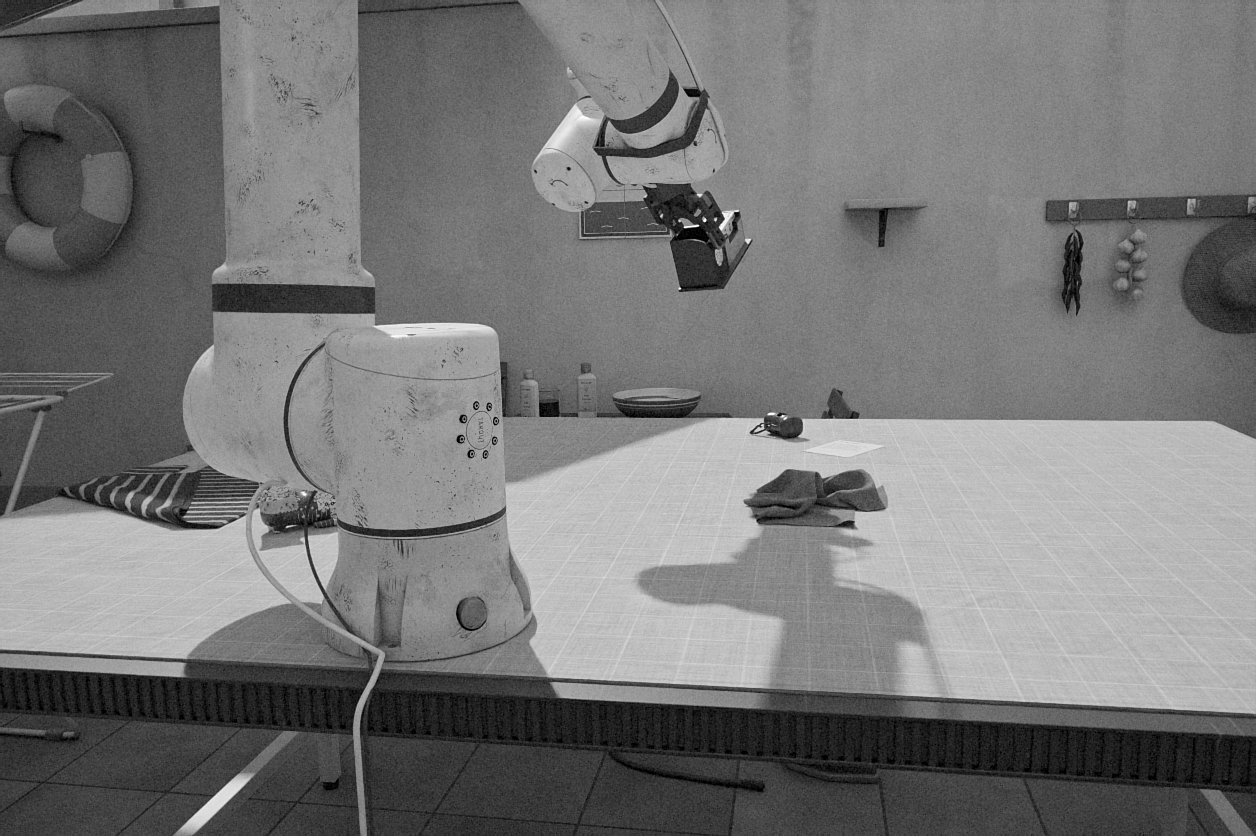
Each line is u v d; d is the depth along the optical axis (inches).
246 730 104.77
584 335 128.45
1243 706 29.95
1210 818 71.75
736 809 87.99
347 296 38.65
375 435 34.12
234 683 33.76
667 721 31.52
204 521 53.09
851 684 32.05
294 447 36.56
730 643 35.59
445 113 126.73
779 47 118.57
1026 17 113.50
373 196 130.17
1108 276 116.57
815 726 30.60
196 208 134.69
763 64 119.20
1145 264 115.68
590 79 46.47
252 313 37.45
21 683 35.26
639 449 70.43
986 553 45.19
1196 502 53.05
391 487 34.33
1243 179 112.47
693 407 116.07
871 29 116.50
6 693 35.44
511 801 90.08
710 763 95.93
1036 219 116.88
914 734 30.12
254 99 37.11
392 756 98.65
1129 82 112.80
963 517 51.18
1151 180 114.09
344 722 33.48
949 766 30.10
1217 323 115.33
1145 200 113.97
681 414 115.31
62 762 98.94
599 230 125.49
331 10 37.71
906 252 119.98
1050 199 116.26
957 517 51.20
